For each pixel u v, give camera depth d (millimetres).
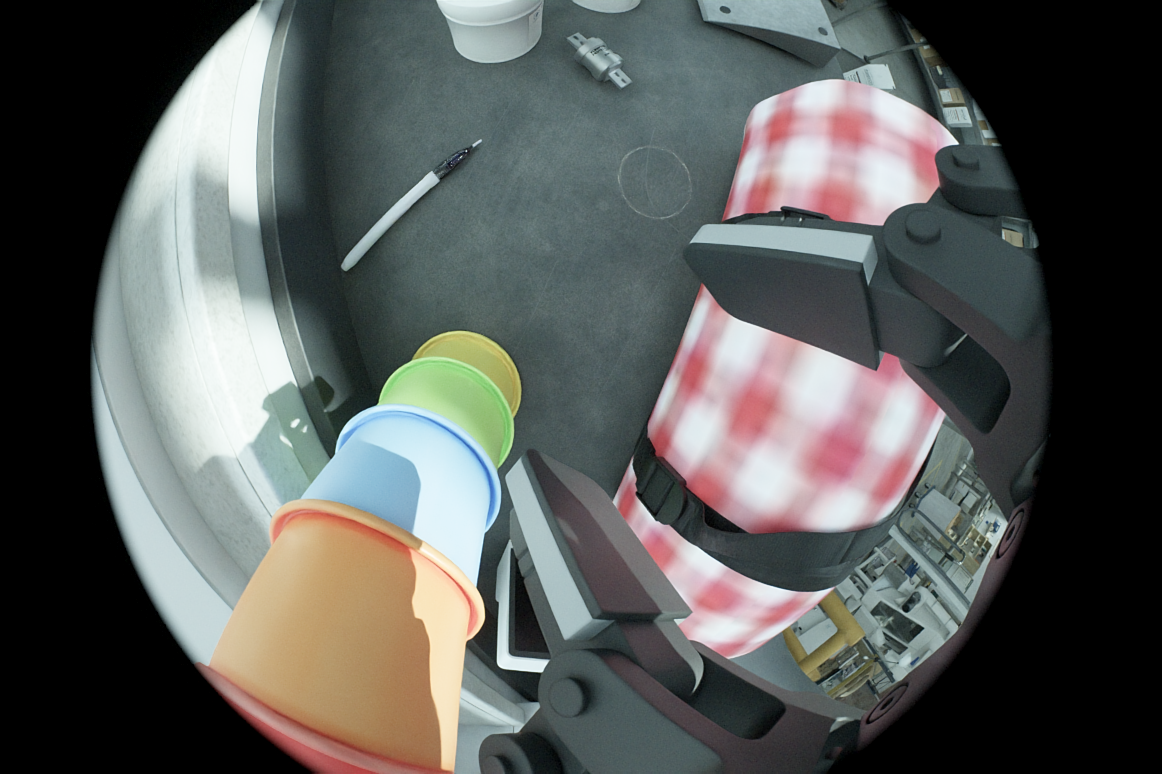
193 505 119
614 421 312
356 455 106
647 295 277
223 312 104
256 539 133
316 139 179
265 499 124
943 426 2005
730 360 160
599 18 184
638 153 236
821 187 115
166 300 79
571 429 309
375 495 89
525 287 263
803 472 126
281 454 137
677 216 257
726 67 209
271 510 127
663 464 183
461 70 193
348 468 97
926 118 62
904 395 100
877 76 575
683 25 190
